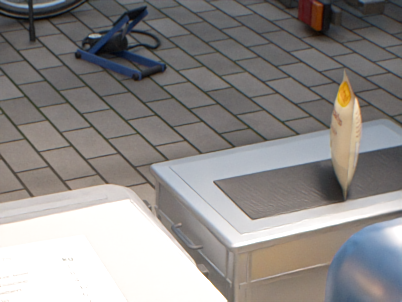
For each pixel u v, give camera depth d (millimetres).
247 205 2268
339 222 2215
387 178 2360
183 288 1175
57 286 1176
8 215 2261
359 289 1100
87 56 3725
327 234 2228
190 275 1196
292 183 2348
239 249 2148
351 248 1130
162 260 1224
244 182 2355
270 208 2255
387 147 2497
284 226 2202
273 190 2322
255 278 2210
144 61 3681
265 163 2439
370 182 2346
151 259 1226
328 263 2261
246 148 2509
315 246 2231
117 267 1213
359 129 2220
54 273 1199
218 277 2258
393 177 2364
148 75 3603
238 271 2185
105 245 1254
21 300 1153
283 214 2240
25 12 4090
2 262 1219
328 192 2310
